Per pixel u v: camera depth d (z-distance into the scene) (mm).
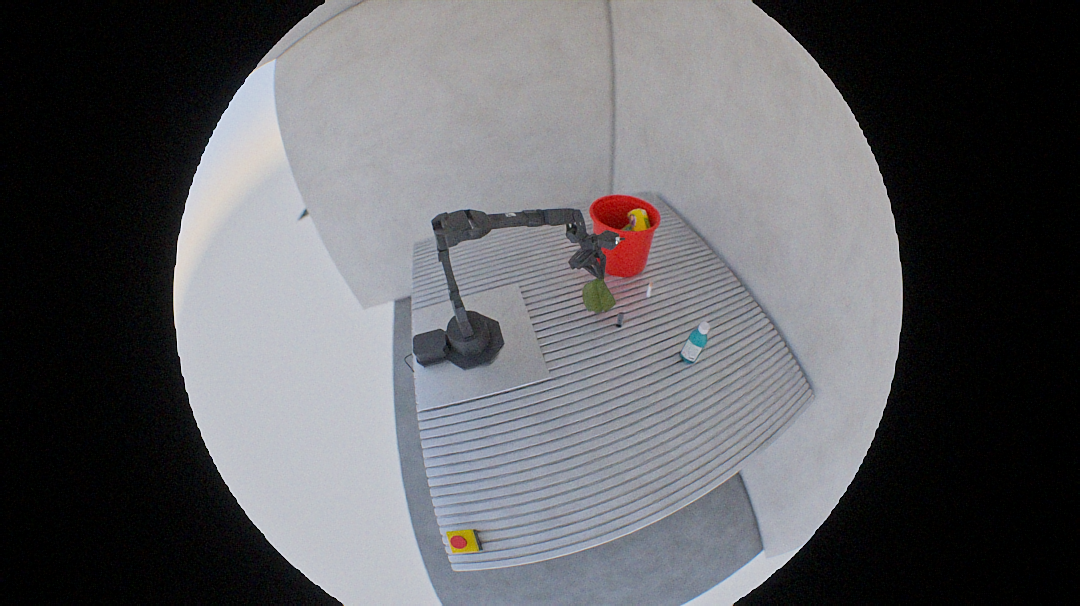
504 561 512
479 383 873
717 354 866
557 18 1111
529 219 734
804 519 448
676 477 629
